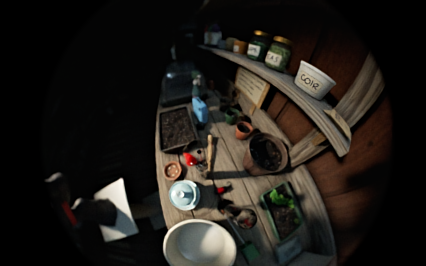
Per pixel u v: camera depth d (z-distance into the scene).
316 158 0.275
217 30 0.394
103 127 1.535
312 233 0.213
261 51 0.236
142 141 1.430
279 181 0.404
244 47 0.292
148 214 0.587
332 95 0.167
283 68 0.204
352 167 0.127
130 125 1.616
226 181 0.400
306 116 0.290
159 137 0.438
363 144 0.089
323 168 0.245
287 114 0.377
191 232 0.266
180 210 0.315
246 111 0.619
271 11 0.169
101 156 1.138
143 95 2.295
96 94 1.307
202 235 0.263
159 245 0.640
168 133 0.470
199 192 0.347
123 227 0.256
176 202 0.275
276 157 0.339
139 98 2.206
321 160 0.253
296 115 0.334
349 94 0.086
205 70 1.324
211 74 0.955
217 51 0.369
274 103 0.431
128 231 0.253
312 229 0.221
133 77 3.441
